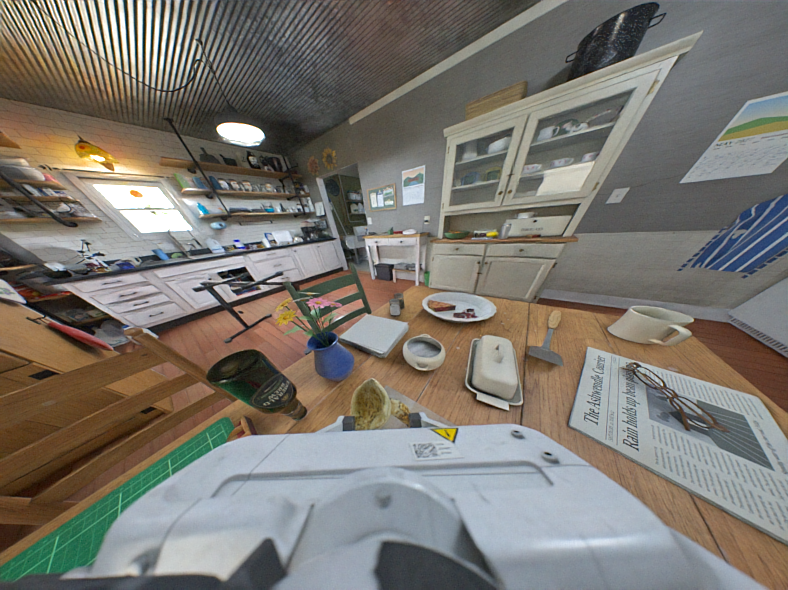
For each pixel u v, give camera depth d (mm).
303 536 54
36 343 694
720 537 174
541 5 995
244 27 985
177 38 1007
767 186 951
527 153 1172
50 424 693
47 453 336
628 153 1121
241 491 72
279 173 2504
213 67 1198
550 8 988
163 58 1105
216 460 88
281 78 1330
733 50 820
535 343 444
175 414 468
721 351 1061
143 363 407
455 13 1014
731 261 1080
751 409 268
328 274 3484
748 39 793
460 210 1604
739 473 209
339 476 78
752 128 888
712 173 1008
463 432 106
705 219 1108
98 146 1599
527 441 95
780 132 859
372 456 88
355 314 934
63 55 1035
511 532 52
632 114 896
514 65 1162
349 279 840
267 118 1786
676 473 213
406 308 679
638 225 1265
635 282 1443
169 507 57
